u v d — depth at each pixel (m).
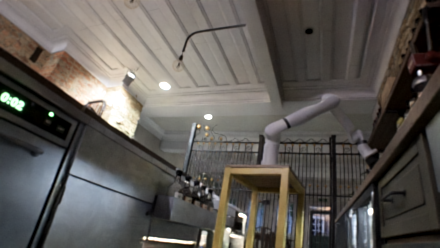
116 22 2.823
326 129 5.283
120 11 2.657
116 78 3.887
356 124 4.883
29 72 1.035
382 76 2.812
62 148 0.755
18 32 2.859
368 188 1.066
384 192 0.868
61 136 0.751
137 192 1.087
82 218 0.800
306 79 3.297
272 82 3.010
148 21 2.727
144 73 3.709
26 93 0.643
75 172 0.784
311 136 5.527
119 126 3.829
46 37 3.132
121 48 3.228
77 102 1.293
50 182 0.710
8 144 0.598
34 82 0.652
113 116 3.721
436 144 0.475
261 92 3.676
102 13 2.709
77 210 0.783
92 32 3.027
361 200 1.219
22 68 1.004
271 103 3.452
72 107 0.778
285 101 3.571
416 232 0.565
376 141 2.497
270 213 10.025
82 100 3.507
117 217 0.961
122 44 3.167
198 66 3.379
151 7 2.564
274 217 9.882
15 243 0.604
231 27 2.486
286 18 2.461
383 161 0.793
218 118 5.577
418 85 0.918
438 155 0.466
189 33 2.861
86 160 0.830
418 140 0.567
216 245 1.122
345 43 2.618
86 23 2.885
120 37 3.062
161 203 1.189
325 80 3.229
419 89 0.917
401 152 0.689
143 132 6.129
